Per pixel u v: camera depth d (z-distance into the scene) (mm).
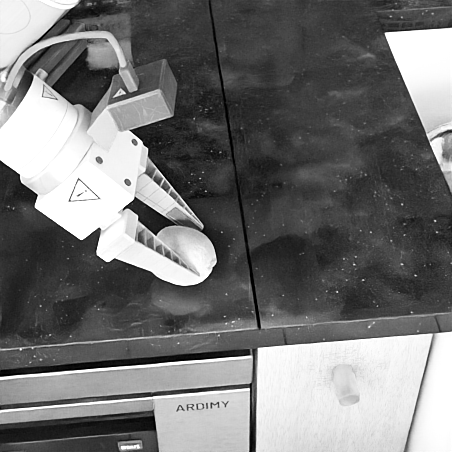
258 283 699
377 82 899
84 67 926
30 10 510
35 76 598
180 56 939
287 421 797
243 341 674
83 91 894
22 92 578
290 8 1009
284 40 959
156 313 677
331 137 834
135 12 1007
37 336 662
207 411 766
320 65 923
